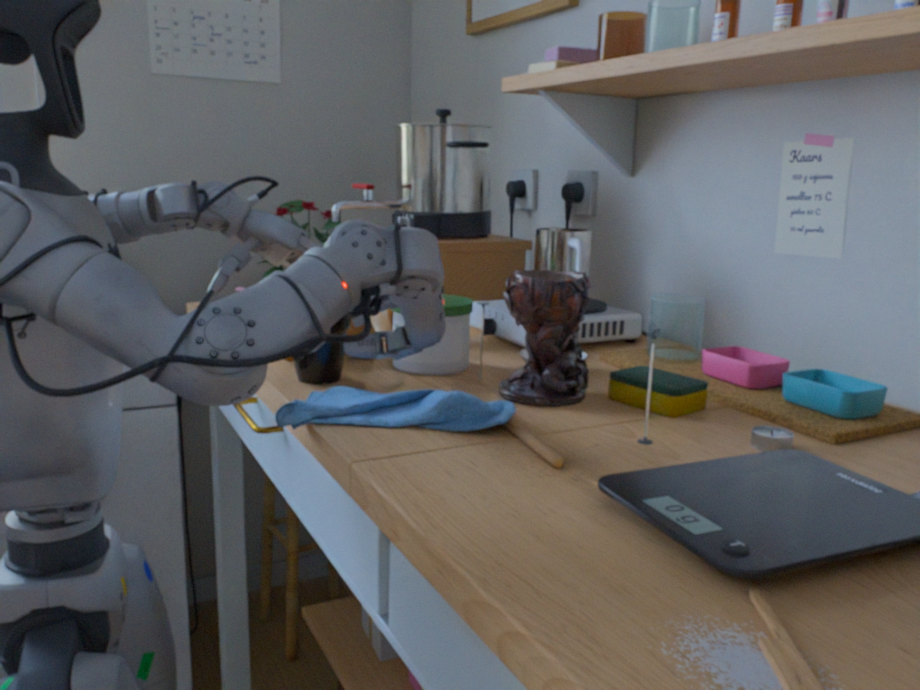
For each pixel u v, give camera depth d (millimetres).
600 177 1422
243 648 1598
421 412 794
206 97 1877
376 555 749
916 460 743
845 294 1002
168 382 578
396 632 717
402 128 1373
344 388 892
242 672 1609
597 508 615
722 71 954
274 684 1807
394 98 2089
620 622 458
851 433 788
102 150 1800
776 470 656
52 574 758
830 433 782
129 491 1519
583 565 524
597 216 1438
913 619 471
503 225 1735
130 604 907
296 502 997
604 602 479
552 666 422
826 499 599
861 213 973
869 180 961
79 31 723
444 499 623
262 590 2023
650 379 756
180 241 1919
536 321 870
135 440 1504
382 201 1390
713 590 497
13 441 677
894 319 946
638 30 1303
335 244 641
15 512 773
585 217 1470
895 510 582
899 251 934
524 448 744
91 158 1794
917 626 463
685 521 552
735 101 1135
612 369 1058
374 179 2111
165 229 1021
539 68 1258
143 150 1839
